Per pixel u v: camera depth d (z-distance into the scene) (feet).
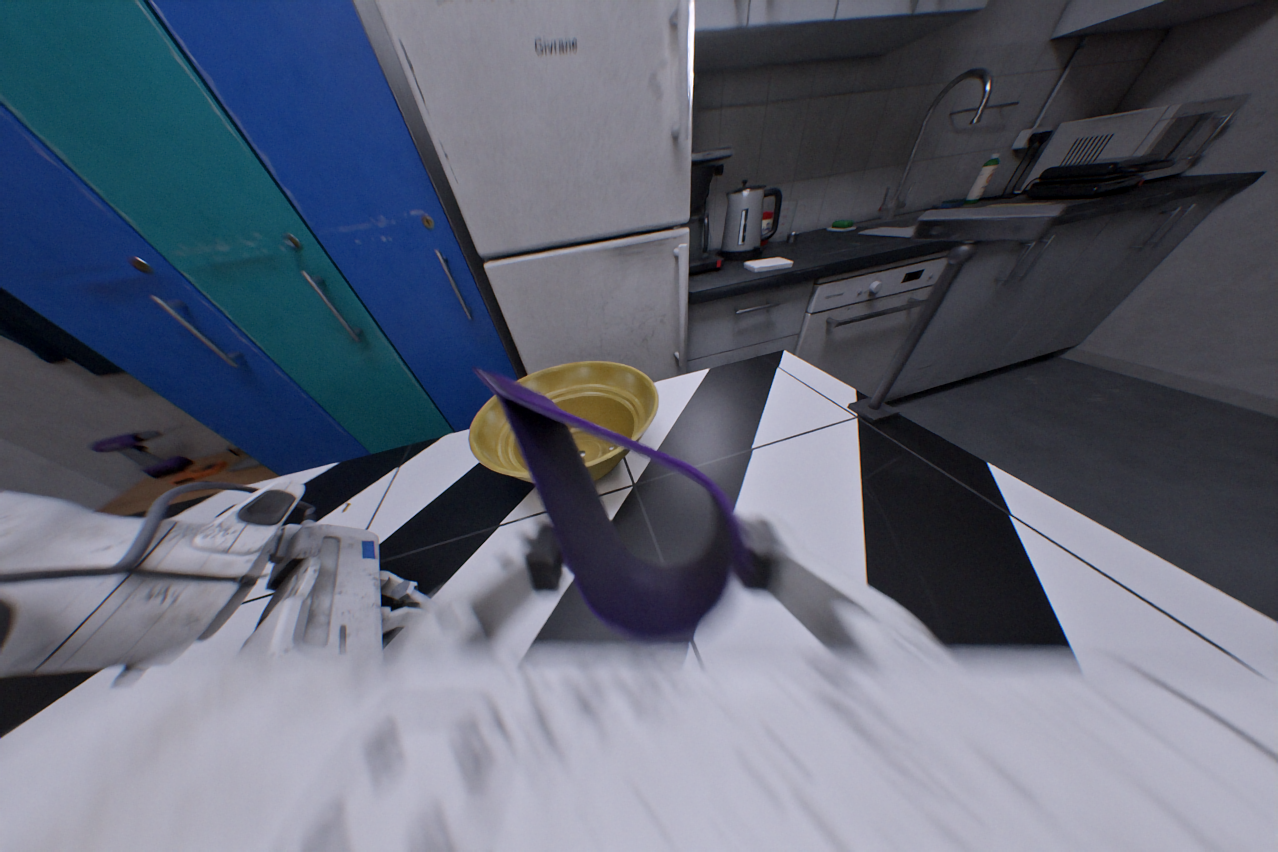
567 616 1.125
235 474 3.849
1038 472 4.056
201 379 2.444
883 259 3.148
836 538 1.231
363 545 1.054
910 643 0.167
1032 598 0.988
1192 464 3.863
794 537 0.257
